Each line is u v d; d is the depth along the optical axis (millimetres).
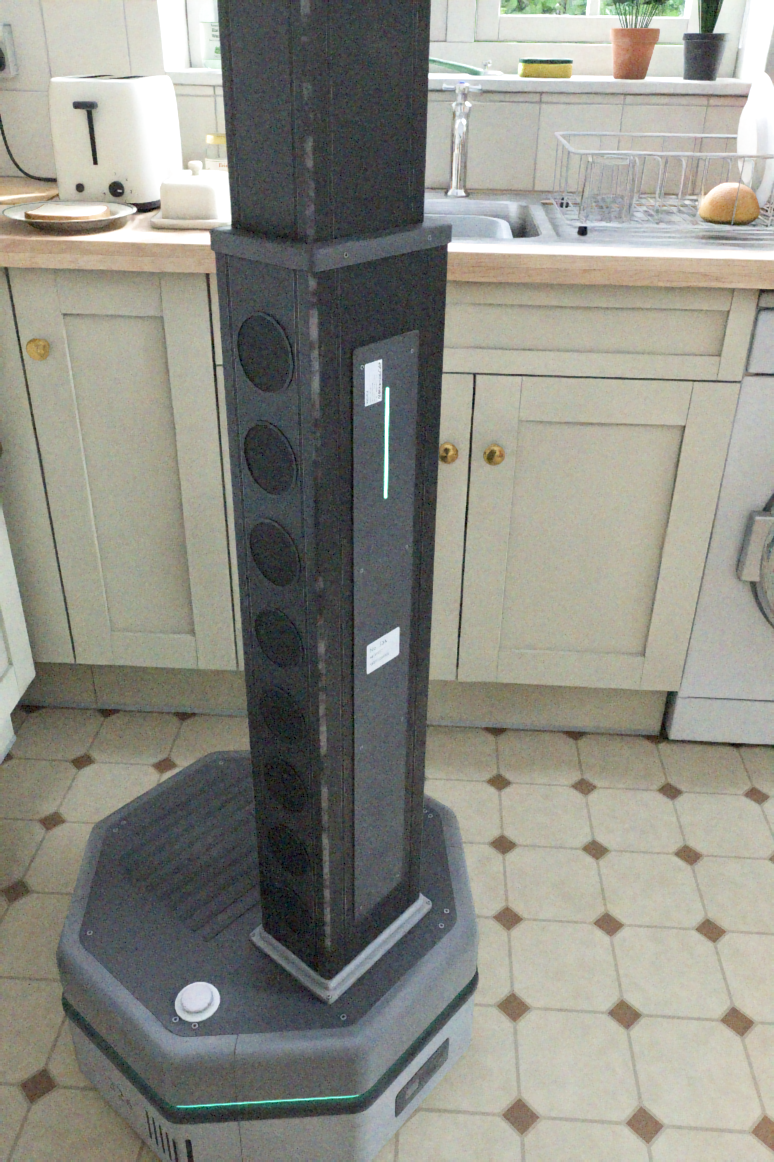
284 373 733
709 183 1837
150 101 1525
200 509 1594
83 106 1455
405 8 680
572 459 1522
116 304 1435
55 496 1597
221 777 1353
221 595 1674
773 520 1545
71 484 1585
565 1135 1173
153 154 1548
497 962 1388
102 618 1711
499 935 1429
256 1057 996
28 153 1881
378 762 965
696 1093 1222
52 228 1408
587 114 1792
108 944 1105
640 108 1782
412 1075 1118
